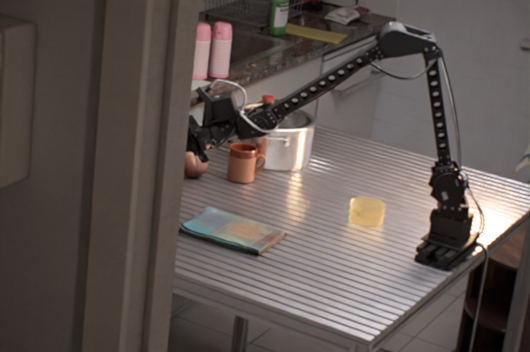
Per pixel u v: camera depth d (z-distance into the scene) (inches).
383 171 157.02
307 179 151.76
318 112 215.10
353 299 123.43
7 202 72.08
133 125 65.92
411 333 198.47
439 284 128.82
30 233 71.84
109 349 70.44
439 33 227.71
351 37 215.91
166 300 73.69
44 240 71.47
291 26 216.53
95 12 65.99
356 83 225.67
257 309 121.48
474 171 160.83
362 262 131.49
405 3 229.37
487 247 139.80
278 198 145.26
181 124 70.03
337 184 151.37
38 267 72.18
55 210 70.55
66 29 67.14
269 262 129.11
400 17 230.49
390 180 154.39
